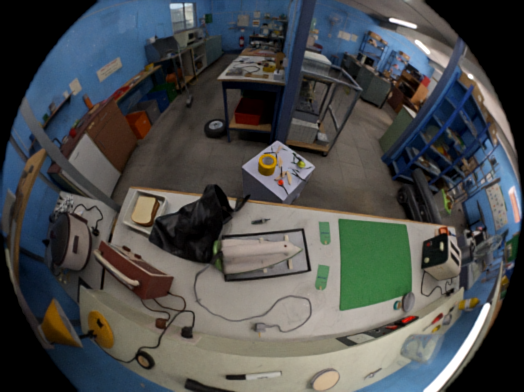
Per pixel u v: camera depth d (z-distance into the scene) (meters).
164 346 0.251
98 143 1.045
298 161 1.207
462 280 0.550
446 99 0.636
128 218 0.513
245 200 0.576
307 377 0.239
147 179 1.579
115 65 0.996
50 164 0.577
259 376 0.232
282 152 1.280
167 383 0.189
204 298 0.442
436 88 0.650
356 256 0.528
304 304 0.454
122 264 0.321
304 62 1.332
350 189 1.710
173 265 0.475
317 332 0.409
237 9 2.283
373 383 0.191
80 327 0.184
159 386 0.173
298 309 0.446
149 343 0.245
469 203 1.679
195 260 0.476
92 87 0.827
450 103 0.621
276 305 0.450
